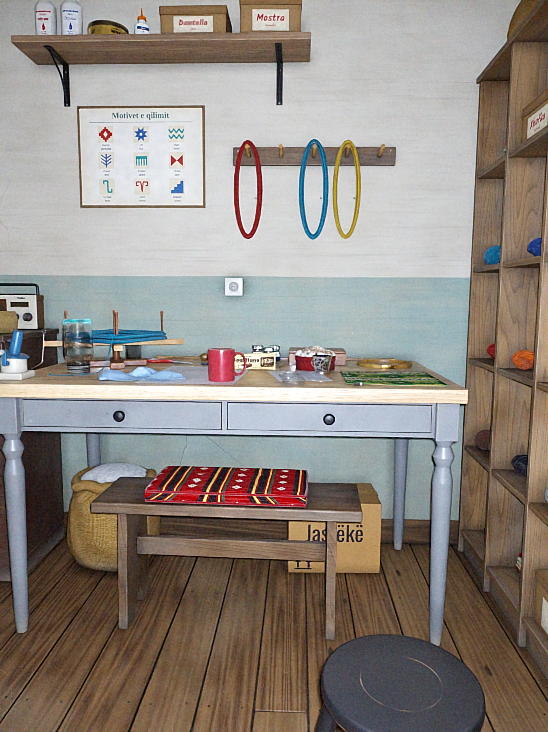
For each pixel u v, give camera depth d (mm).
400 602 1928
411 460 2349
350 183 2221
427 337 2285
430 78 2163
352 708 884
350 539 2113
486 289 2186
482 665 1597
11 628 1760
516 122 1805
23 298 2215
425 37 2145
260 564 2196
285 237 2259
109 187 2259
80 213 2280
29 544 2126
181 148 2229
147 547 1839
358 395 1568
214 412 1630
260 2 1984
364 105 2185
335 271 2267
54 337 2323
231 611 1865
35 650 1651
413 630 1765
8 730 1345
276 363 2160
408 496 2368
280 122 2206
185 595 1963
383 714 873
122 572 1750
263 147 2205
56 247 2301
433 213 2224
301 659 1619
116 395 1596
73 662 1598
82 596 1951
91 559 2092
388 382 1660
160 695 1468
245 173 2235
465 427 2254
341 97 2185
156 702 1443
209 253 2279
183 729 1353
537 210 1836
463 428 2266
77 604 1900
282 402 1620
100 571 2130
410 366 2080
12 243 2305
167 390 1589
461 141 2187
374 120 2190
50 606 1886
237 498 1676
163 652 1647
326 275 2270
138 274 2299
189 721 1379
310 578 2088
